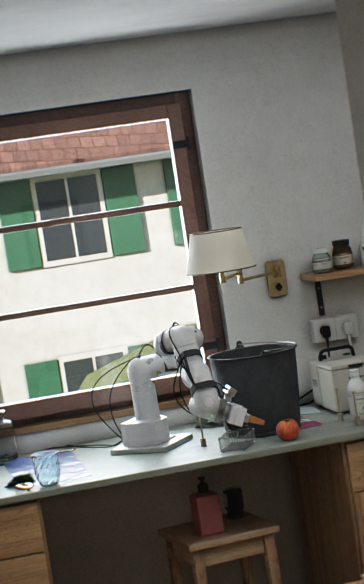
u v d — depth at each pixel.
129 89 5.299
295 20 5.405
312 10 5.244
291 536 5.490
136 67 5.300
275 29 5.392
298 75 5.416
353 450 4.769
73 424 5.302
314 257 5.459
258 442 4.819
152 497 5.382
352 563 4.875
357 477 4.776
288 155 5.422
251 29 5.375
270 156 5.410
